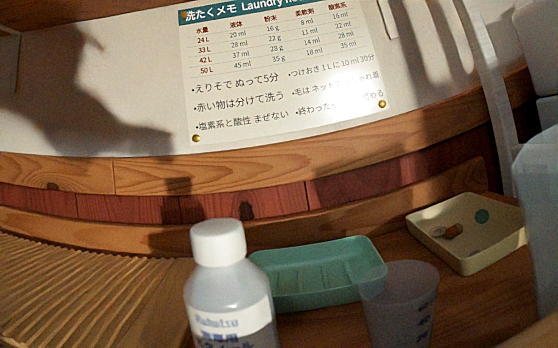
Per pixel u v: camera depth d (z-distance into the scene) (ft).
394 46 1.116
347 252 0.673
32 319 0.304
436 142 0.877
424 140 0.889
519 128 0.838
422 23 1.139
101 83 1.195
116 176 0.964
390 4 1.196
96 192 0.938
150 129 1.091
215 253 0.326
